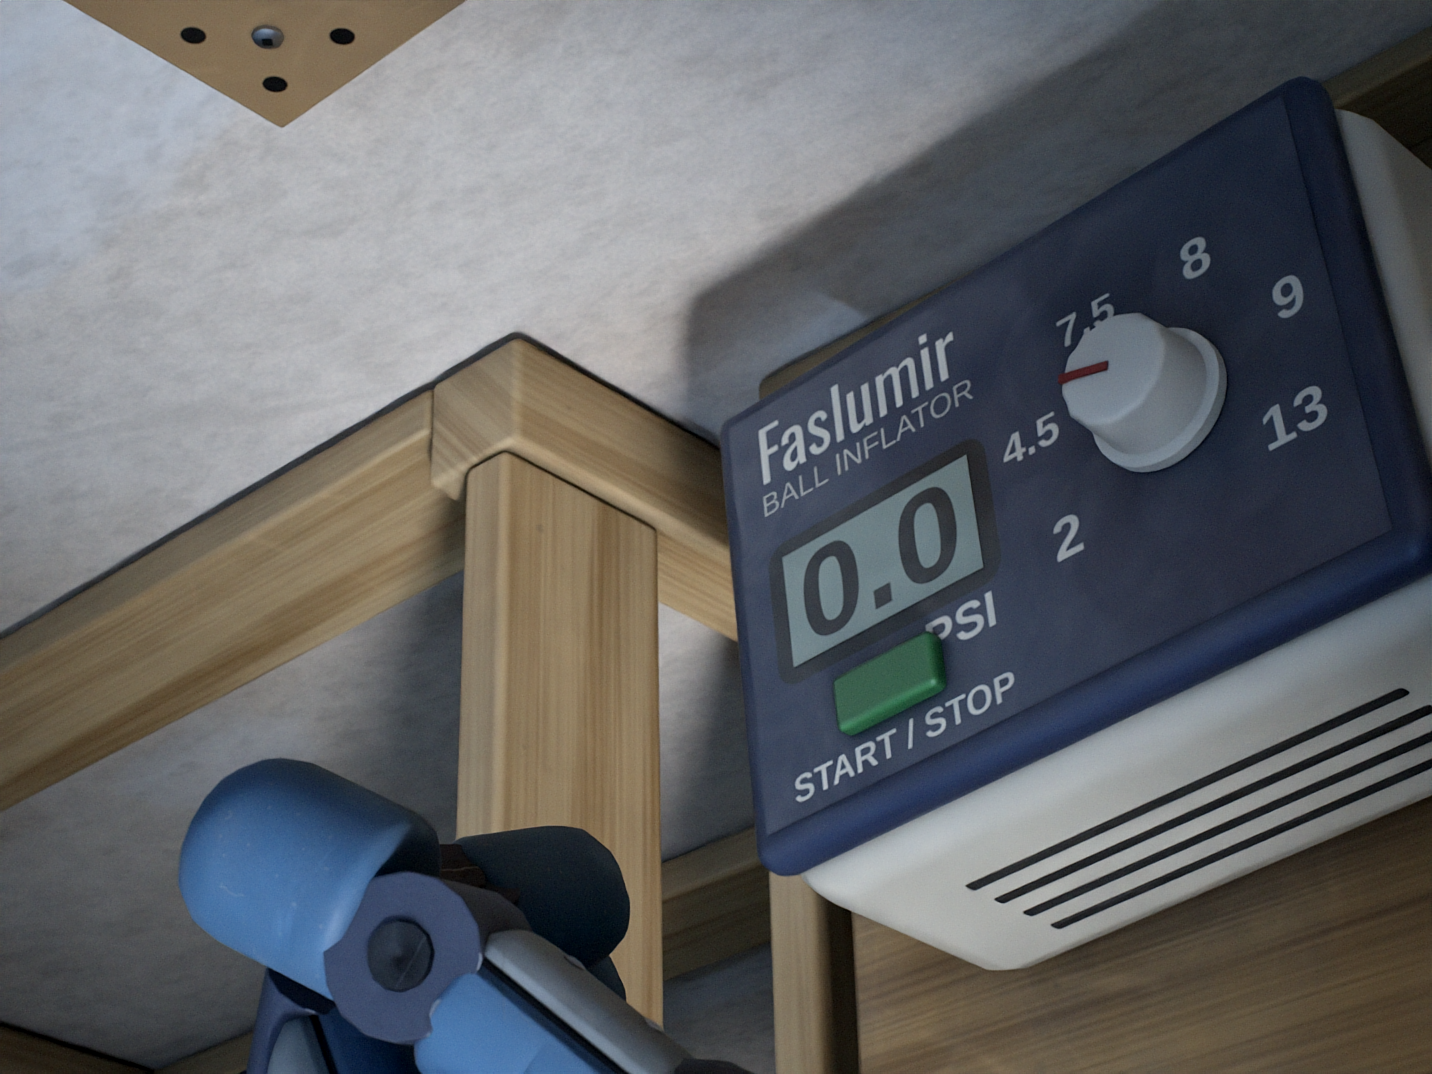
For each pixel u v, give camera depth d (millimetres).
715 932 1153
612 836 770
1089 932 688
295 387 848
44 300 809
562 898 271
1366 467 575
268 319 818
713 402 858
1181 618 594
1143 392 599
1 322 818
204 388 848
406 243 788
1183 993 687
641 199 772
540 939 233
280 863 233
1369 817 649
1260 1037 667
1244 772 625
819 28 713
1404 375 590
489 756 751
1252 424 601
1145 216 647
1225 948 683
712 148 754
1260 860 662
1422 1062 634
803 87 733
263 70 691
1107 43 719
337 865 232
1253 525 590
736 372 845
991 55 723
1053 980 717
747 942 1163
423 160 756
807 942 820
